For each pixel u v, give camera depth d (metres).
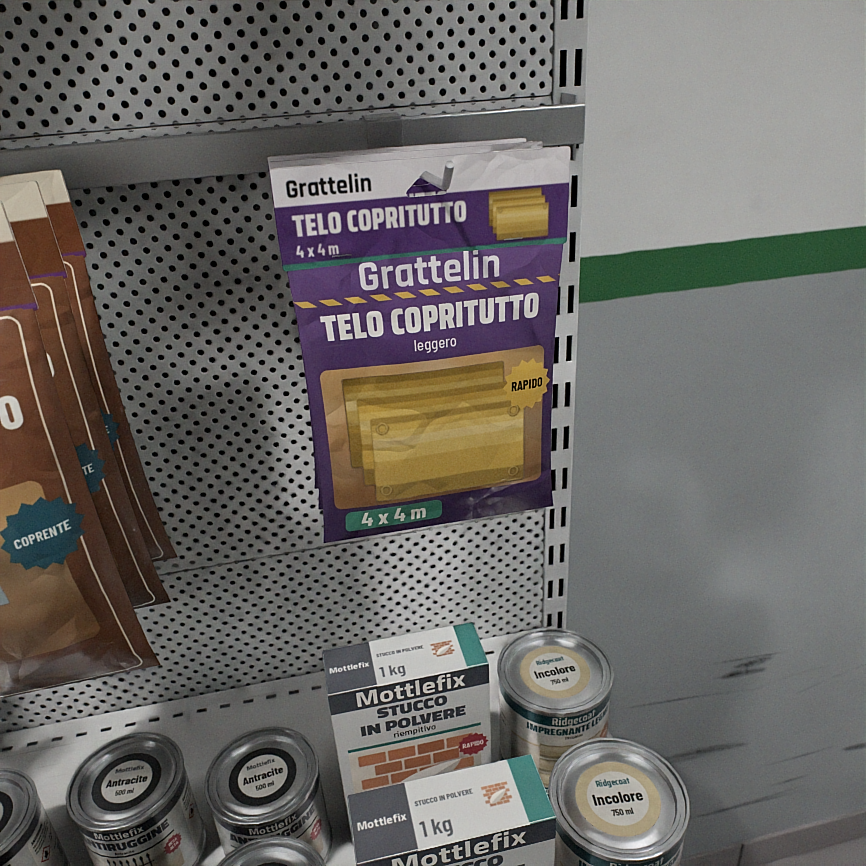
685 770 1.231
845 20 0.731
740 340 0.874
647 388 0.876
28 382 0.411
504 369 0.505
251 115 0.588
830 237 0.837
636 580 1.012
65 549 0.448
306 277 0.455
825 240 0.838
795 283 0.855
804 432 0.957
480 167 0.448
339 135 0.564
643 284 0.814
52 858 0.630
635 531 0.972
